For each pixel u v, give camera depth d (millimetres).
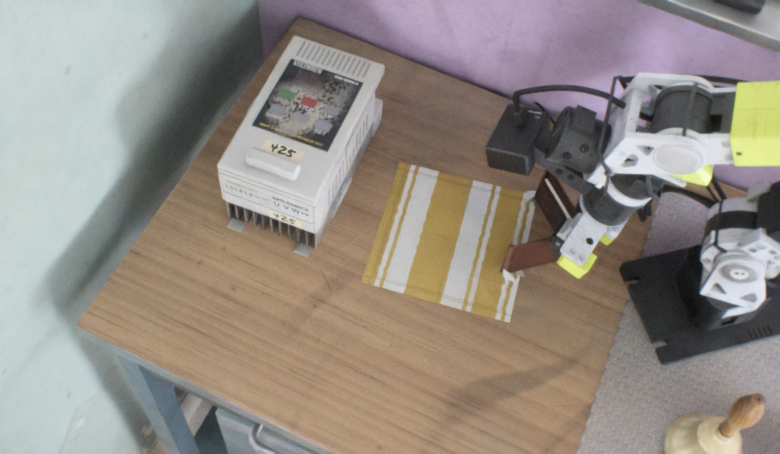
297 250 1093
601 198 944
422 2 1177
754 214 946
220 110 1355
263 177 1013
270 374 1015
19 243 997
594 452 986
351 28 1280
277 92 1072
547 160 942
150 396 1235
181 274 1074
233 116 1194
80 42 953
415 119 1205
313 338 1039
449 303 1068
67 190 1046
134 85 1092
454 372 1026
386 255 1097
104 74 1021
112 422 1449
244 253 1091
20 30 855
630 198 929
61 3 897
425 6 1181
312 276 1080
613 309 1075
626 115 872
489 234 1119
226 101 1362
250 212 1109
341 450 975
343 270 1086
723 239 944
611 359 1042
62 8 902
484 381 1022
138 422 1557
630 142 837
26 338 1093
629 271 1087
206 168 1151
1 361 1061
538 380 1025
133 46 1054
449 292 1076
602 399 1017
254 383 1009
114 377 1385
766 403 1023
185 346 1028
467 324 1057
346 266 1089
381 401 1005
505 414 1004
